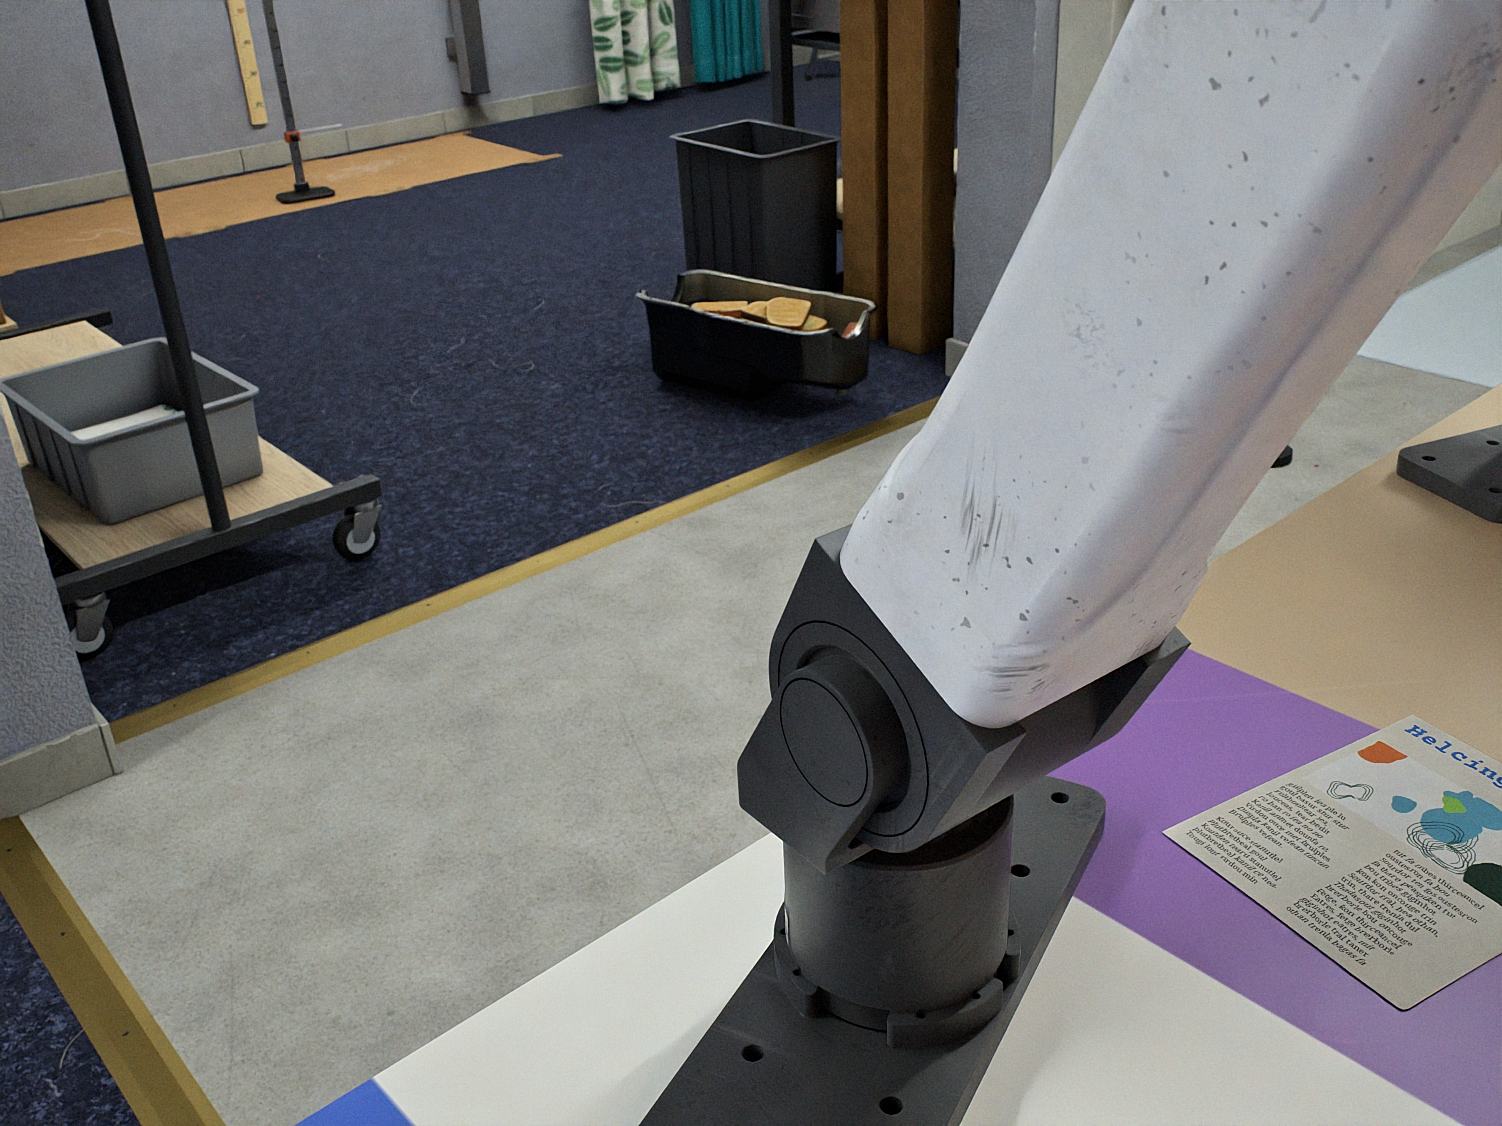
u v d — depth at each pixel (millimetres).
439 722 1979
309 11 4969
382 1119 388
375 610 2260
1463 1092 382
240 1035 1490
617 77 5567
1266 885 454
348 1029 1492
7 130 4487
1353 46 198
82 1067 1461
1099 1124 377
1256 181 219
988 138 2761
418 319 3511
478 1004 1515
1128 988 419
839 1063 385
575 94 5741
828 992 399
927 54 2877
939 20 2873
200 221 4420
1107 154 240
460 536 2474
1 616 1748
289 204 4563
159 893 1690
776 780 359
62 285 3883
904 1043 388
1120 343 250
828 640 335
